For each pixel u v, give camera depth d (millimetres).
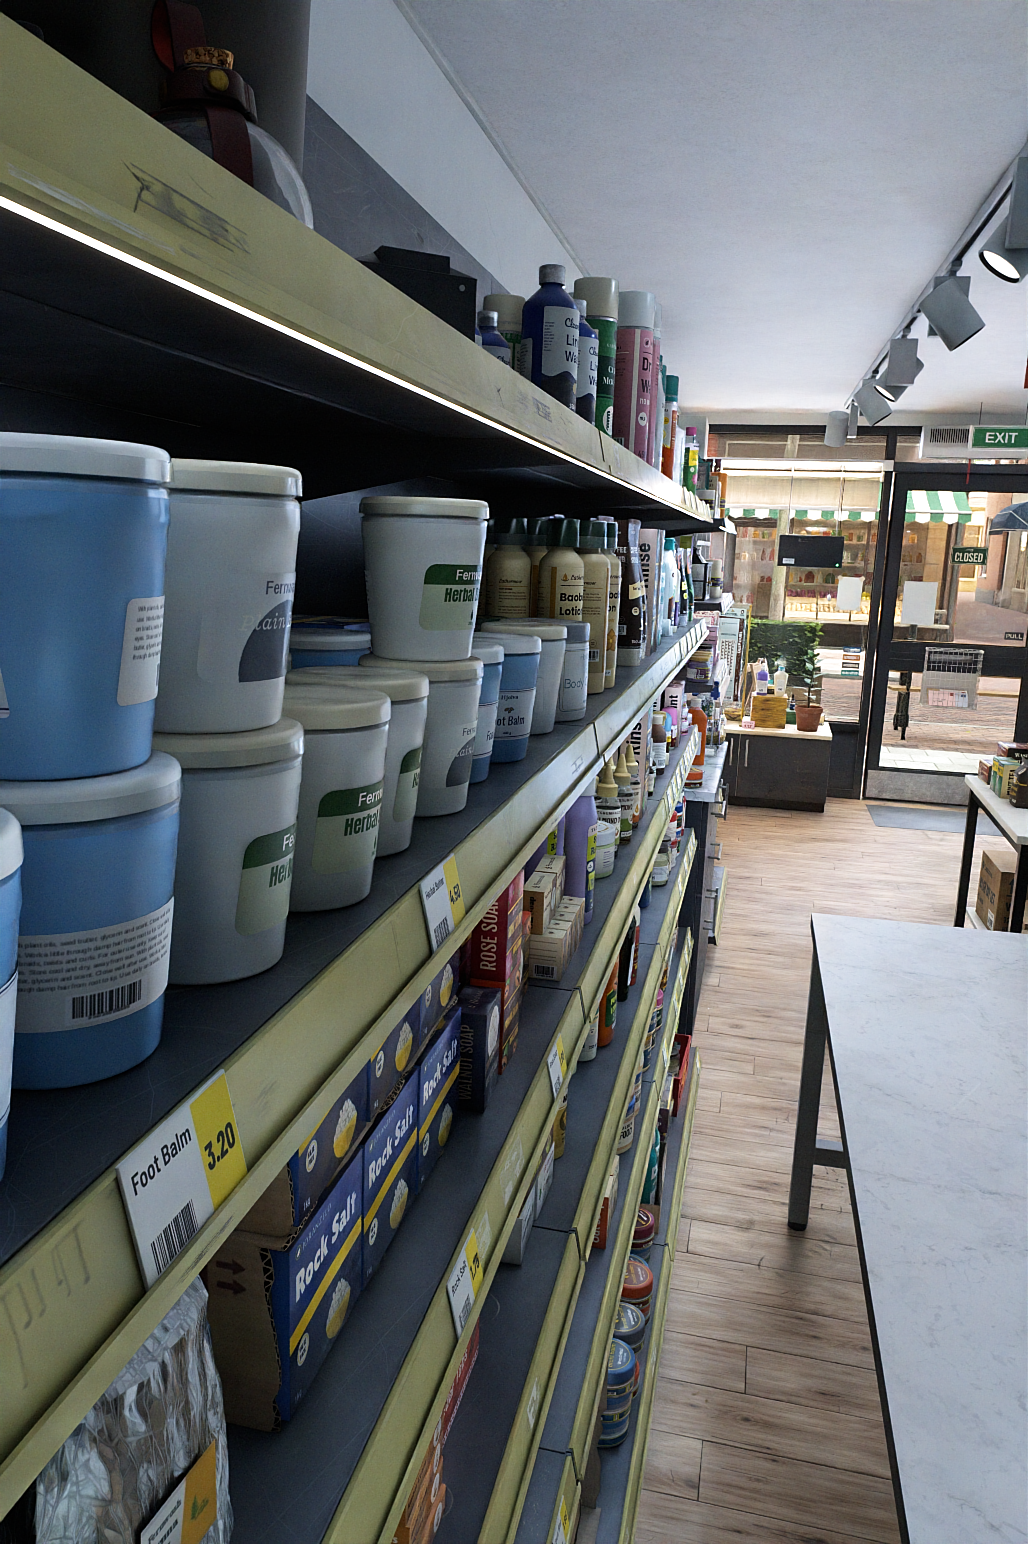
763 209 2864
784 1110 3238
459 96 2163
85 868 362
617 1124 1614
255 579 445
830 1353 2260
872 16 1818
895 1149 1556
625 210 2913
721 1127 3130
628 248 3283
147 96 611
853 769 7370
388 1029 523
